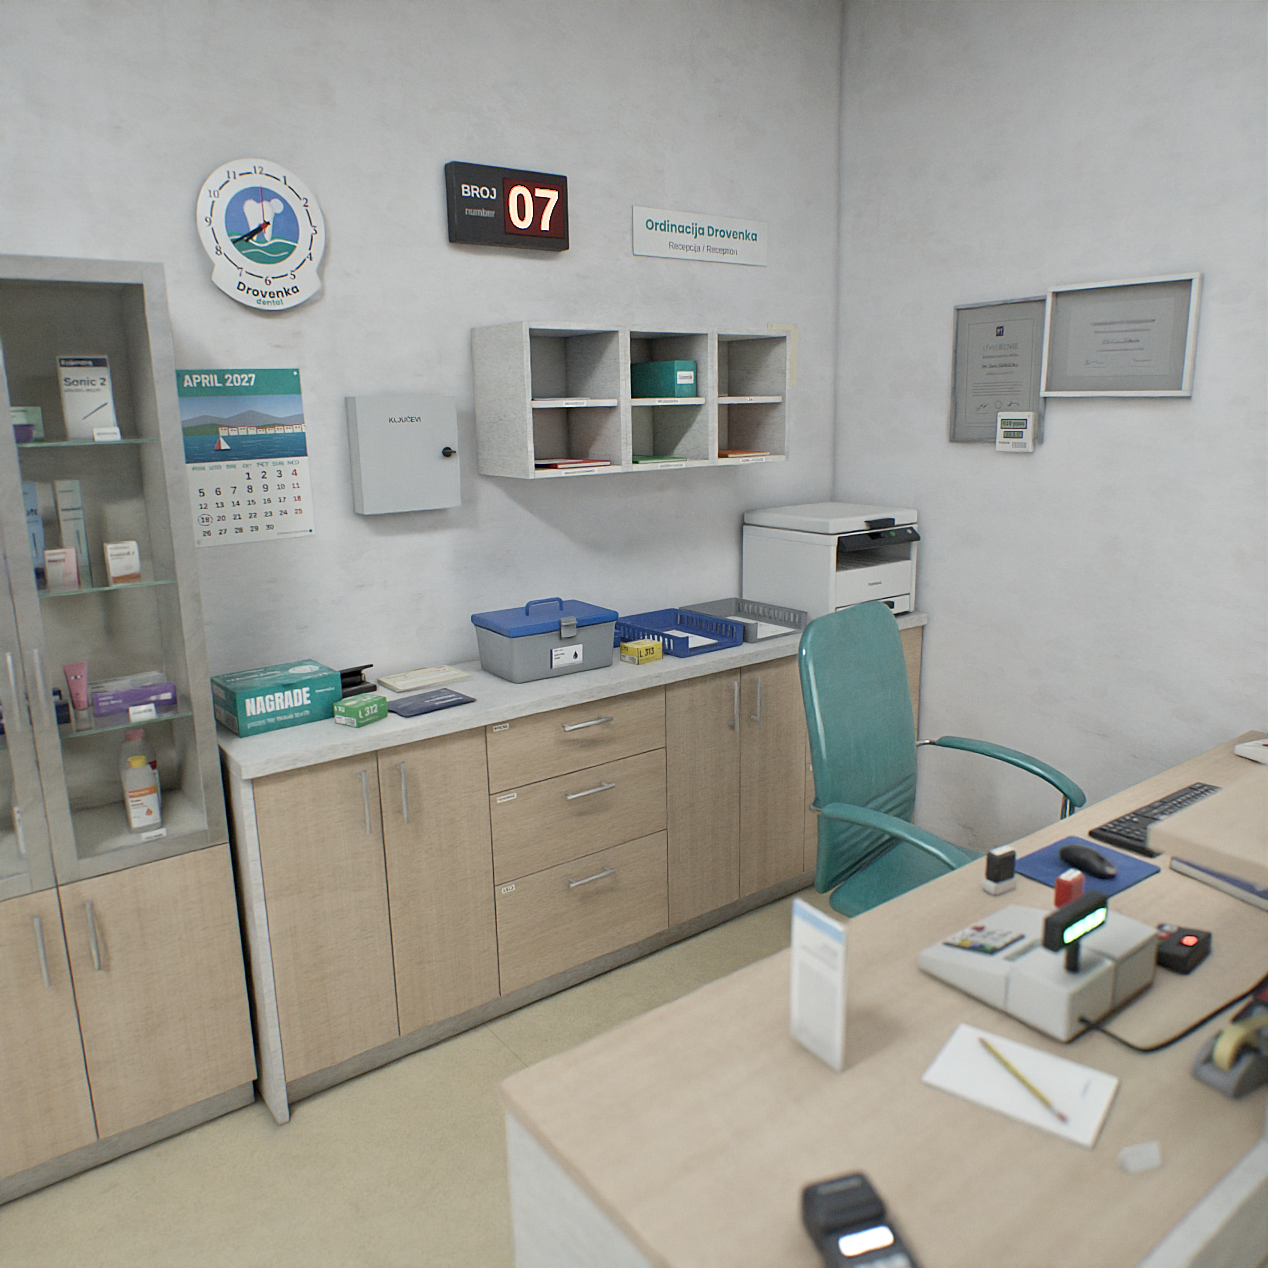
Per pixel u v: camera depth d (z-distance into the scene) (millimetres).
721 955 3019
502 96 2719
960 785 3471
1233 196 2525
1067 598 3051
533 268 2859
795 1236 1077
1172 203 2644
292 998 2300
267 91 2365
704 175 3164
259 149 2375
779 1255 1053
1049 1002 1391
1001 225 3046
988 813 3394
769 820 3175
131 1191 2139
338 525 2640
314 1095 2434
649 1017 1470
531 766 2595
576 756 2677
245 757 2163
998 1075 1318
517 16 2707
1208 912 1730
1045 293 2965
